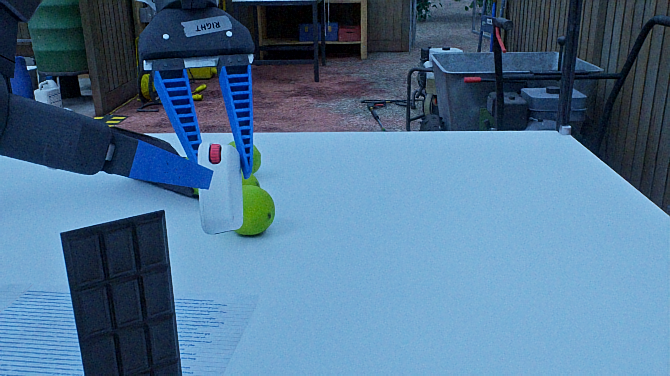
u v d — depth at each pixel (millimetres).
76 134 351
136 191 1007
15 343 606
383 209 917
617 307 651
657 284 695
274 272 736
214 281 718
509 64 3364
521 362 565
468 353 579
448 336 606
